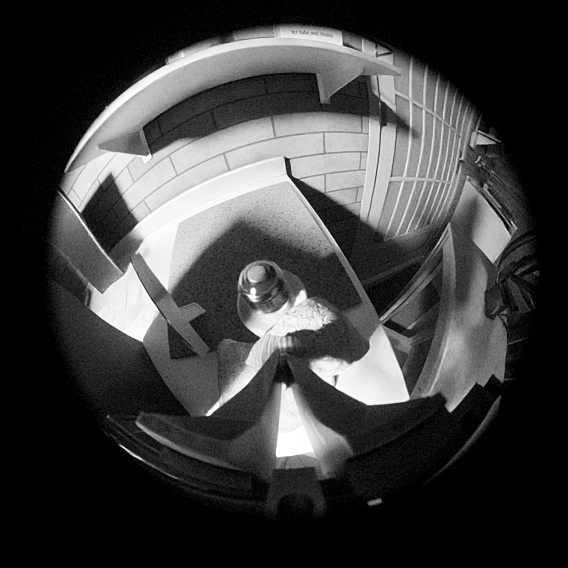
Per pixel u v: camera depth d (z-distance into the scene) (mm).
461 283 173
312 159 360
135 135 98
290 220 266
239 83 131
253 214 286
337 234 634
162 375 156
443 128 209
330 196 477
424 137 295
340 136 313
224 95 150
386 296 1051
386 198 566
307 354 94
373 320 177
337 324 108
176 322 116
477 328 123
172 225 327
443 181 512
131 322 203
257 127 254
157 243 303
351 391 139
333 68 86
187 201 324
